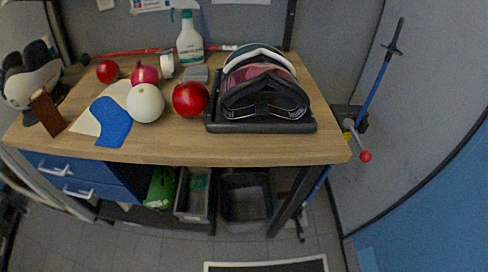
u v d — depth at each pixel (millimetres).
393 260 438
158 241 892
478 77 219
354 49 714
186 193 943
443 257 244
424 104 425
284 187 1194
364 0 557
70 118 383
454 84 302
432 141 392
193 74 502
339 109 513
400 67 520
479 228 166
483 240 141
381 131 647
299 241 933
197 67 527
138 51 613
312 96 474
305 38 692
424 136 426
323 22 640
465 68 257
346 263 792
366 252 606
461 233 216
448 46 301
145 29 635
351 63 764
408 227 418
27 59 274
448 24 280
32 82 309
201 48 551
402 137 528
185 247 887
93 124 370
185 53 536
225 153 334
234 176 910
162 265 795
